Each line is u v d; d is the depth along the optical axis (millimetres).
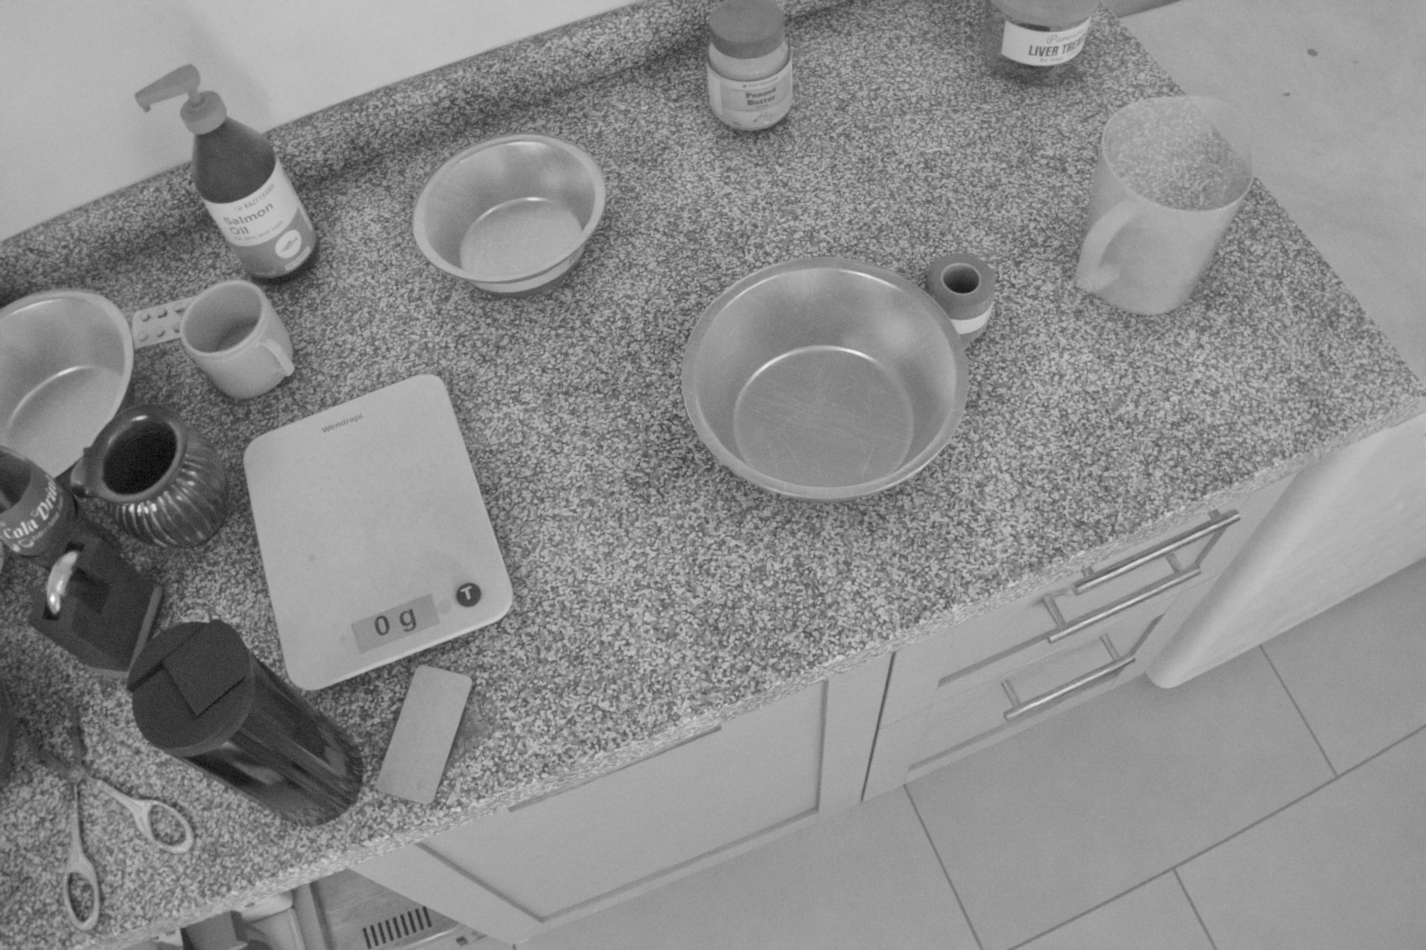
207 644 590
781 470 842
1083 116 1001
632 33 1028
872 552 808
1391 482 1144
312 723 668
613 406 879
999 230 941
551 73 1030
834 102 1024
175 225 993
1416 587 1705
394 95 982
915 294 827
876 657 802
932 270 862
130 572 774
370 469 844
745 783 1191
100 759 762
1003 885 1541
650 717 759
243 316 920
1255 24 1142
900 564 802
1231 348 872
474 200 967
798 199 969
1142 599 1014
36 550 746
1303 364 861
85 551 731
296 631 784
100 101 877
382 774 745
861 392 871
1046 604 1020
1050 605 1017
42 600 714
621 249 954
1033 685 1351
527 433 872
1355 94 1086
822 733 1130
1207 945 1475
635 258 948
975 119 1005
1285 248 918
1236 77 1103
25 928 703
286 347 903
